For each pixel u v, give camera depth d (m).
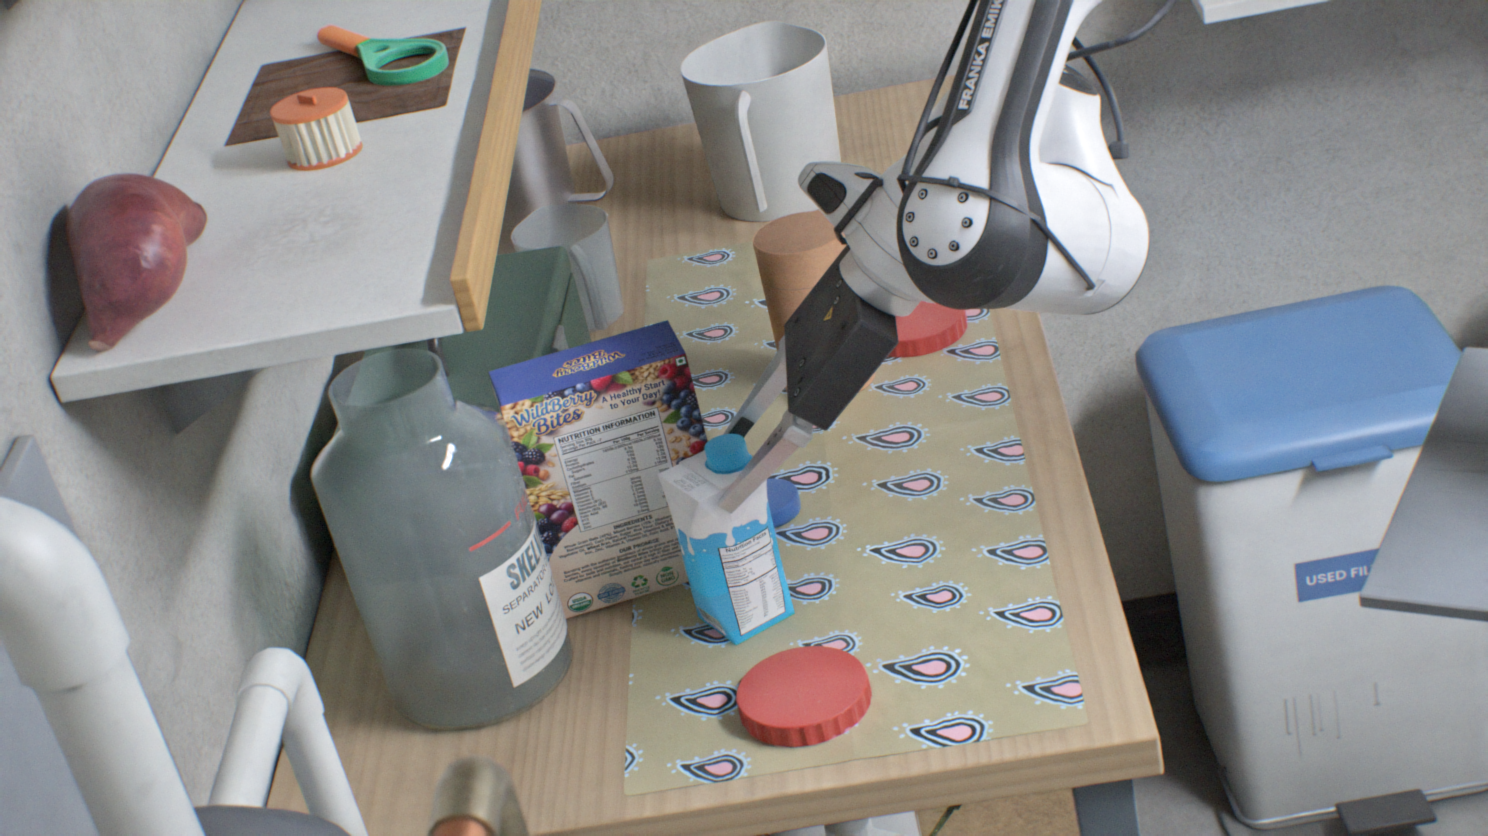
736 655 1.654
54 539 0.946
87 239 1.366
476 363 1.858
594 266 2.274
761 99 2.203
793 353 1.581
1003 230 1.337
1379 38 2.541
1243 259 2.683
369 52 1.722
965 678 1.579
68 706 0.969
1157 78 2.562
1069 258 1.375
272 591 1.722
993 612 1.639
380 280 1.391
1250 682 2.548
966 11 1.399
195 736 1.503
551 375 1.661
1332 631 2.516
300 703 1.357
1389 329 2.522
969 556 1.706
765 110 2.210
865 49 2.540
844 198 1.519
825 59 2.238
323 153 1.563
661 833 1.529
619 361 1.659
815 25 2.525
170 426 1.563
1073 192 1.388
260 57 1.798
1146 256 1.440
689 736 1.582
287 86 1.725
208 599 1.576
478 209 1.411
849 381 1.519
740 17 2.519
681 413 1.675
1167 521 2.714
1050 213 1.359
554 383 1.650
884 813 1.522
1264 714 2.573
